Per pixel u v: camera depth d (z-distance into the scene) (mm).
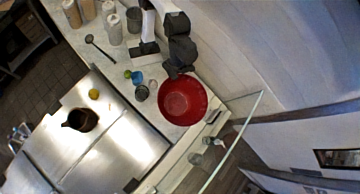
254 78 665
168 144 850
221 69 787
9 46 866
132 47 839
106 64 773
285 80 539
